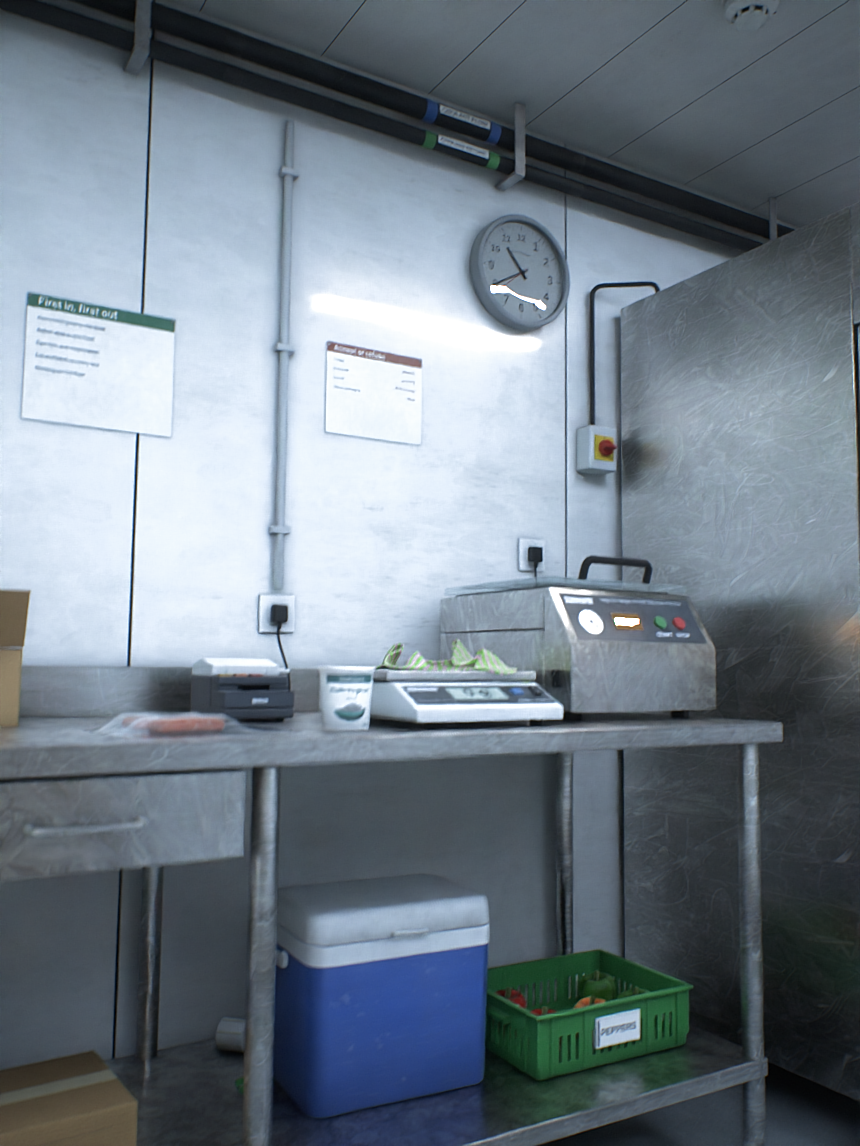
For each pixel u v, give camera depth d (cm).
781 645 222.9
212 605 212.7
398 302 242.7
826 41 228.8
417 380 243.5
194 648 209.9
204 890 207.3
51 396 198.1
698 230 289.7
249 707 180.6
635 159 283.0
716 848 236.0
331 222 234.6
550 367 266.3
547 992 233.3
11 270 196.2
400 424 240.0
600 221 279.7
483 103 255.6
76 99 205.3
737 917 229.4
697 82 245.4
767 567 227.6
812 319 220.6
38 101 201.3
